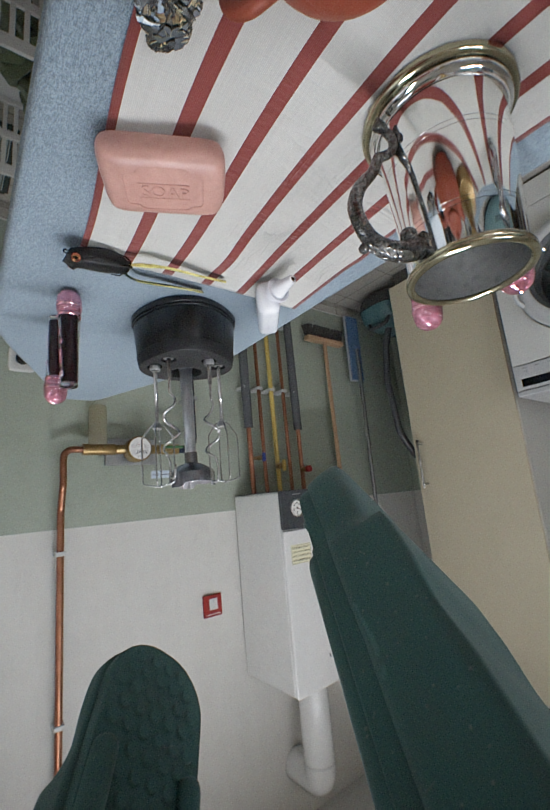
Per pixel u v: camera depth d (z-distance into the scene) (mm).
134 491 1544
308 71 261
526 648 1583
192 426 582
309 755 1576
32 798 1181
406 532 2493
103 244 408
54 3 217
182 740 93
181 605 1562
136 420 1608
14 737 1185
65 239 397
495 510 1699
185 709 100
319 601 62
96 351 676
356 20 235
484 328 1771
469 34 248
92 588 1389
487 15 239
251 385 1998
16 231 382
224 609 1665
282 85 268
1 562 1253
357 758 1911
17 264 429
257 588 1629
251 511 1688
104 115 278
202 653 1572
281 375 2041
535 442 1694
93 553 1414
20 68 991
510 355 1627
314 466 2140
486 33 249
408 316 2079
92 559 1408
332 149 322
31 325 565
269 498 1595
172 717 96
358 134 311
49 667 1270
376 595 53
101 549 1432
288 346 2107
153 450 1534
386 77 269
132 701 91
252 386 2001
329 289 545
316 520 76
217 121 289
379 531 61
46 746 1225
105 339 633
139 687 94
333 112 291
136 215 373
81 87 258
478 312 1795
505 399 1688
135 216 374
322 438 2221
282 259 464
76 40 232
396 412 2309
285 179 348
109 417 1546
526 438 1645
